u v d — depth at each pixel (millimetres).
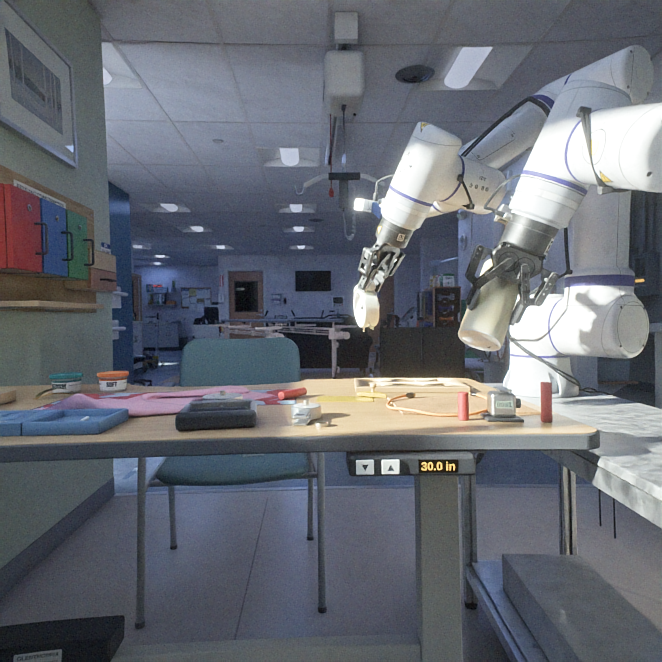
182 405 1152
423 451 865
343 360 8366
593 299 1362
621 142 668
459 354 3444
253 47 3177
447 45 3175
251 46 3156
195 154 5194
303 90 3760
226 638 1639
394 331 3428
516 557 1585
